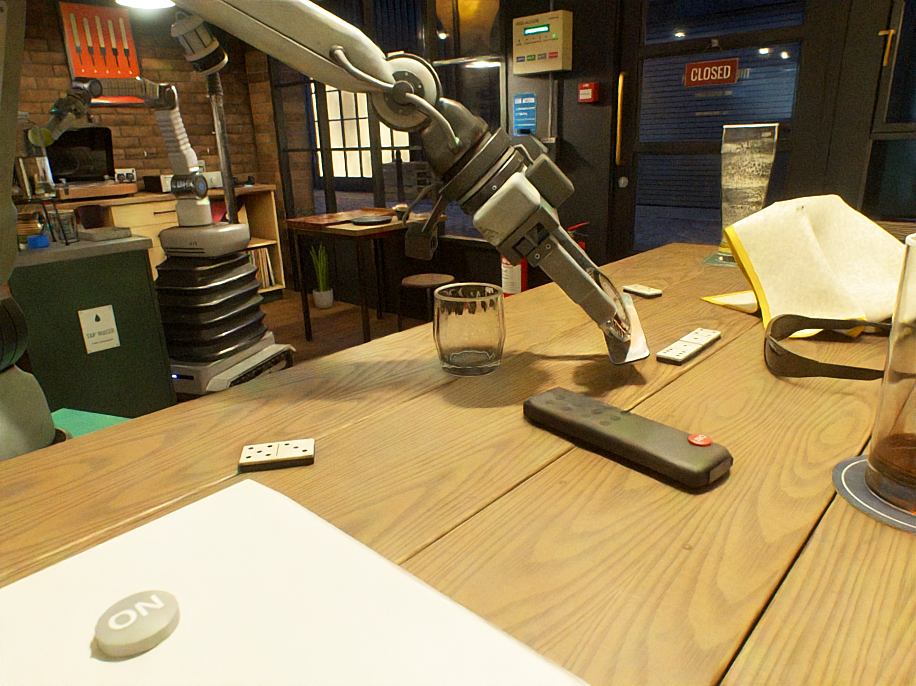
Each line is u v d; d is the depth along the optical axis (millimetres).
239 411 510
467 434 457
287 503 199
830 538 328
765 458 409
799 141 2529
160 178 4213
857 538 327
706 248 1118
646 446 396
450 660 137
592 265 558
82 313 2099
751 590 293
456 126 467
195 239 2864
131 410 2281
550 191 486
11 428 553
